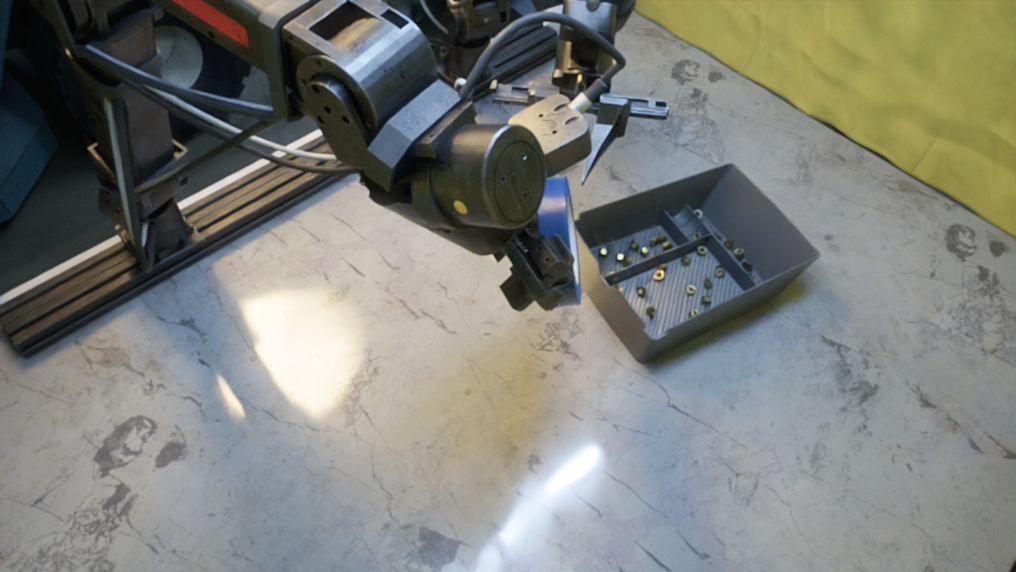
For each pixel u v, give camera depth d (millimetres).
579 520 709
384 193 468
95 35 535
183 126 1943
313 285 855
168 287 839
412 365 800
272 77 442
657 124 1070
